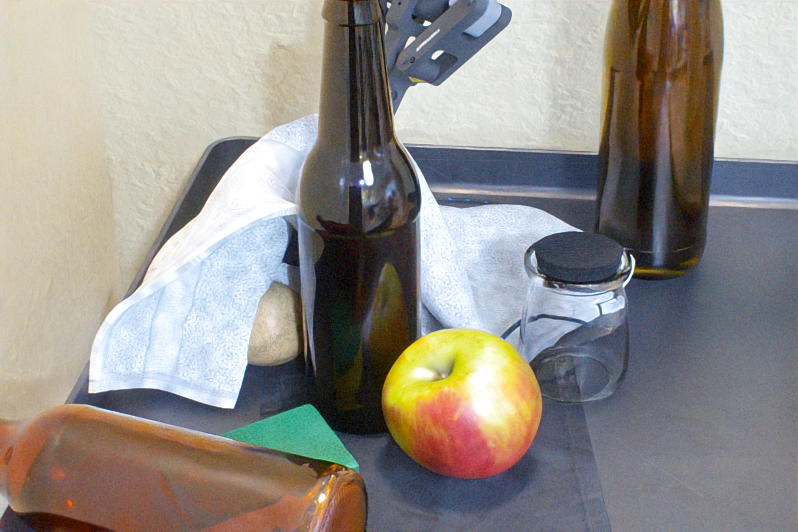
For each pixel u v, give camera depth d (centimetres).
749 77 103.2
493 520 74.5
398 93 82.5
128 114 110.5
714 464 78.2
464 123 107.4
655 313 90.5
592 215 101.0
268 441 75.7
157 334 83.8
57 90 101.5
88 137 108.1
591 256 79.9
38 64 97.9
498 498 75.9
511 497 76.0
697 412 82.0
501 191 103.7
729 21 101.5
